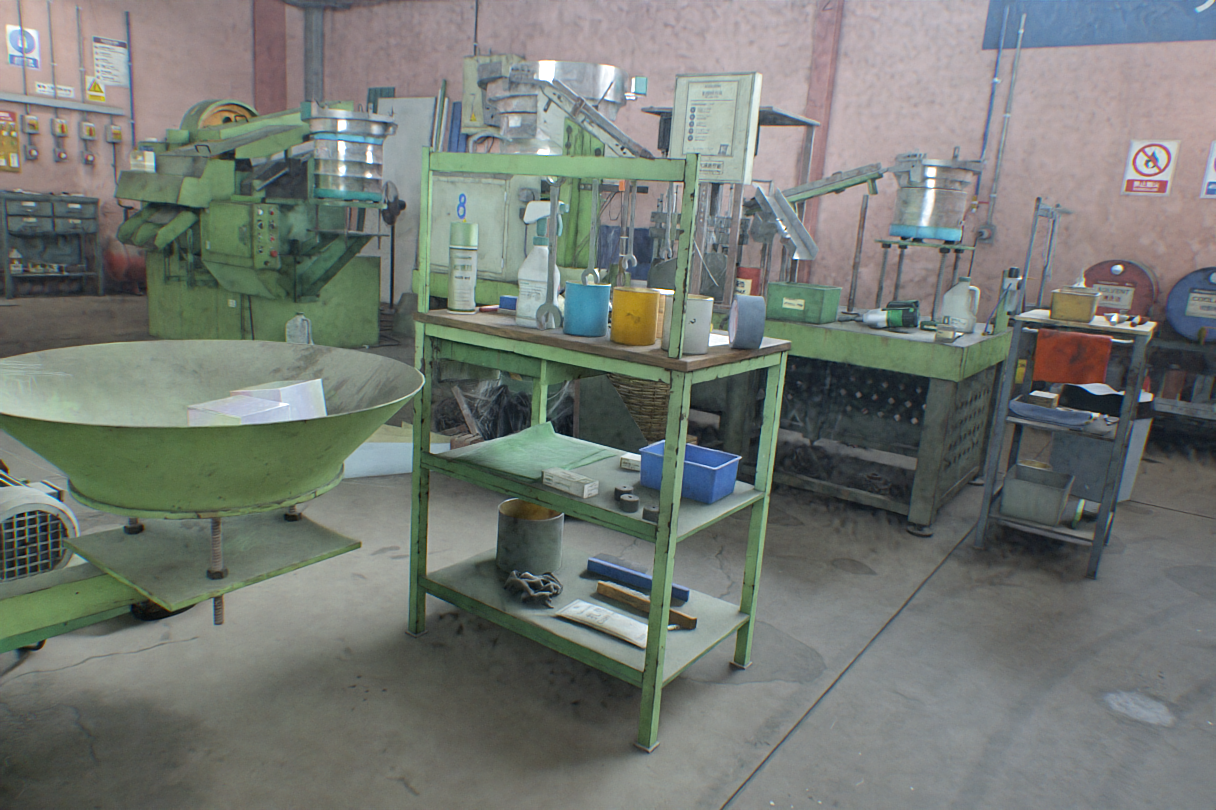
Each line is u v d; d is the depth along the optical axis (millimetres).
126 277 7686
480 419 3435
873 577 2643
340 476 1345
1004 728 1873
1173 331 4623
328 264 5277
